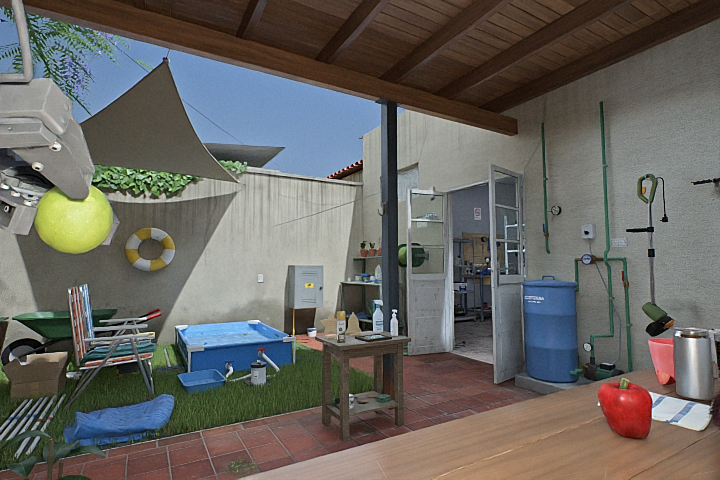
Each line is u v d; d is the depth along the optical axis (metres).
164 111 3.227
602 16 2.335
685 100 2.721
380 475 0.554
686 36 2.728
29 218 0.321
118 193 4.863
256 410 2.696
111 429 2.290
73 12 2.091
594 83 3.280
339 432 2.422
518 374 3.369
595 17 2.347
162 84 2.850
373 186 6.396
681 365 0.874
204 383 3.179
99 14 2.151
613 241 3.097
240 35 2.591
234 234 5.554
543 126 3.652
